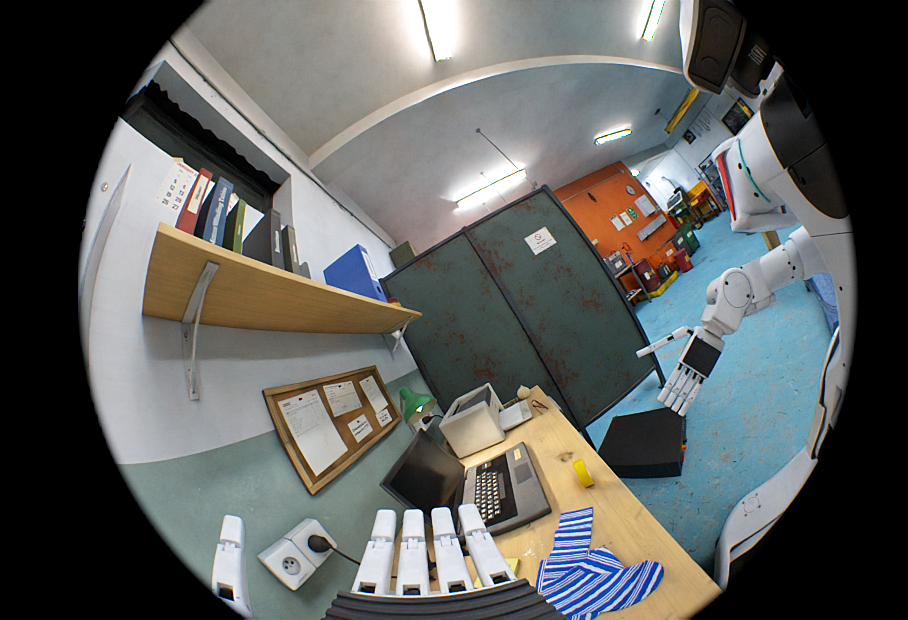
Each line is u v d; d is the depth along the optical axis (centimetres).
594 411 113.4
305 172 99.4
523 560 18.0
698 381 22.8
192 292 16.6
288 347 47.3
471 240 145.0
